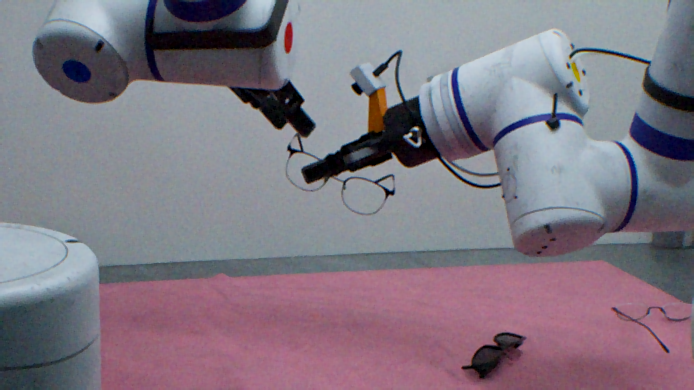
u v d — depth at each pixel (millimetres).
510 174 1199
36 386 561
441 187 1840
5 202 1653
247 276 1705
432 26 1735
